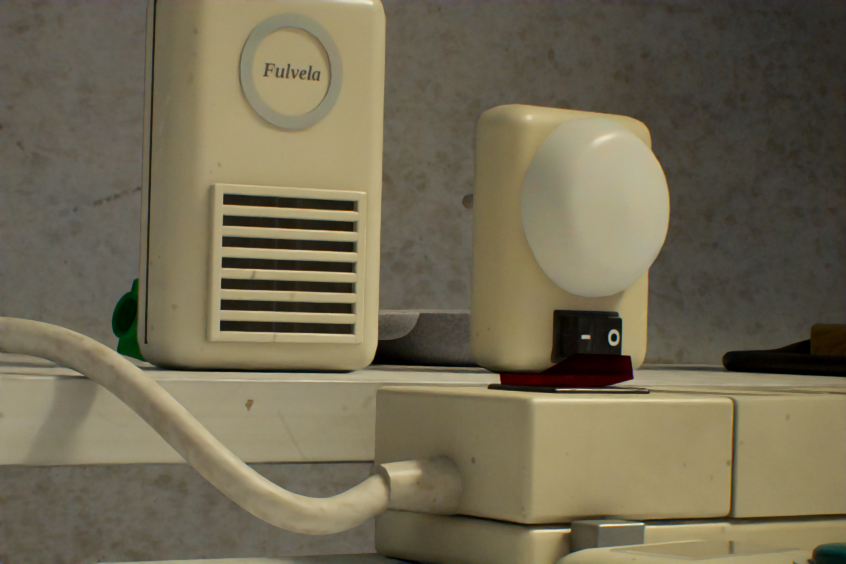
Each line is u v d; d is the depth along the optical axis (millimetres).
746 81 868
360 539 778
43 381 452
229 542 751
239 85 526
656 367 757
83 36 720
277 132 531
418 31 787
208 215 523
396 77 783
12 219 708
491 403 447
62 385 455
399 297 785
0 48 705
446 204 795
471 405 453
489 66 803
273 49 530
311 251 533
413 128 787
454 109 796
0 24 705
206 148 522
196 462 443
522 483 438
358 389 492
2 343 465
